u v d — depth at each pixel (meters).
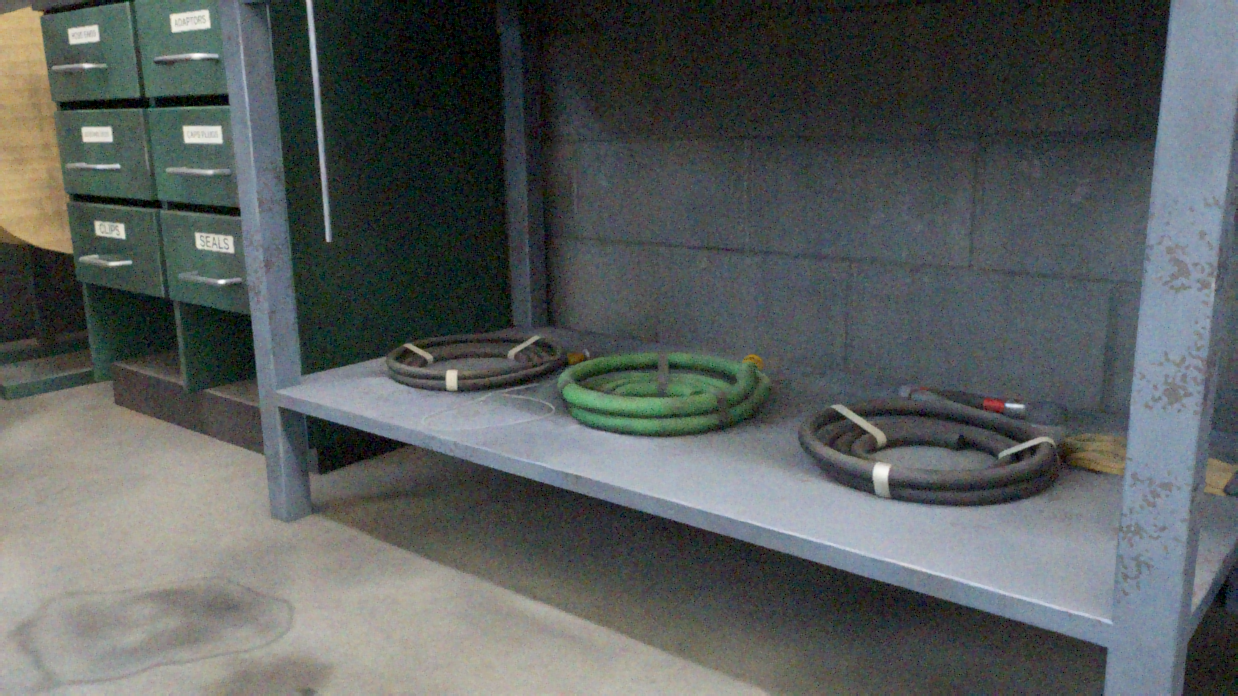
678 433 1.361
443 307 2.071
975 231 1.544
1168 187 0.774
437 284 2.052
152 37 1.916
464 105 2.046
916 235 1.600
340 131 1.835
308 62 1.769
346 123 1.842
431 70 1.972
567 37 1.977
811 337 1.754
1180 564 0.817
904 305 1.635
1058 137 1.446
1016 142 1.479
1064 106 1.431
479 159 2.095
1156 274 0.790
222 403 2.100
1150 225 0.787
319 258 1.835
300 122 1.771
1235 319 1.346
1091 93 1.406
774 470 1.233
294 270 1.799
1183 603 0.831
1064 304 1.478
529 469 1.287
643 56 1.870
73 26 2.106
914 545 1.015
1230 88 0.738
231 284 1.861
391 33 1.892
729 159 1.795
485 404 1.538
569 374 1.495
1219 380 1.371
